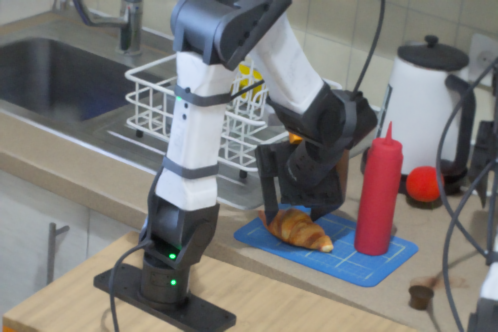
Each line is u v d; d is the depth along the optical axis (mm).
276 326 1863
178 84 1773
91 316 1840
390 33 2526
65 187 2276
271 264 2074
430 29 2476
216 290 1933
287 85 1856
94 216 2286
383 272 2078
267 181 2080
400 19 2505
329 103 1917
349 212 2255
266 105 2080
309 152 1969
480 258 2155
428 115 2291
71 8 2955
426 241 2189
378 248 2116
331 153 1972
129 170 2316
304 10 2619
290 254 2100
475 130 2484
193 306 1868
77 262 2342
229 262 2118
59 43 2836
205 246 1837
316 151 1965
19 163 2323
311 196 2069
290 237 2115
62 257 2360
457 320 1667
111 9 2898
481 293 1664
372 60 2565
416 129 2301
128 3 2740
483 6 2402
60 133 2415
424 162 2317
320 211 2123
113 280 1781
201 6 1734
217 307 1872
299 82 1869
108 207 2233
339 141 1981
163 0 2810
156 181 1837
